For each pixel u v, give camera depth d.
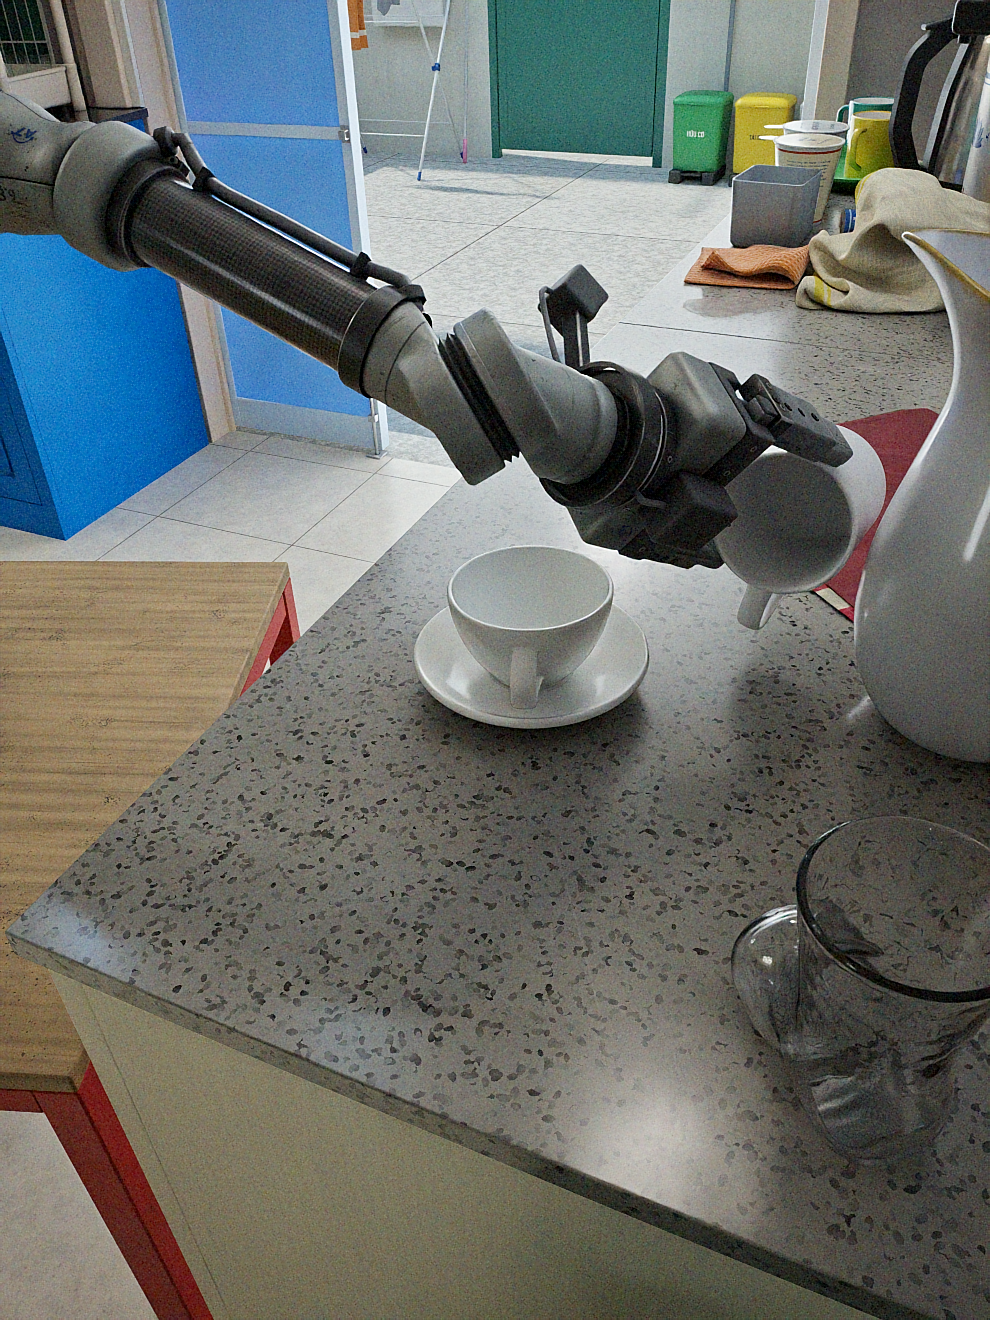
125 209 0.453
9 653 0.903
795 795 0.566
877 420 0.938
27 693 0.856
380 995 0.473
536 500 0.845
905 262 1.178
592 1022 0.458
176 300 2.702
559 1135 0.417
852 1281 0.369
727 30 5.091
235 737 0.621
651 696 0.638
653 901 0.511
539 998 0.469
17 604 0.966
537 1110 0.426
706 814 0.557
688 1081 0.434
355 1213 0.530
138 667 0.880
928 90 1.789
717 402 0.480
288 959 0.491
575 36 5.397
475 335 0.417
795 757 0.590
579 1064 0.442
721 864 0.528
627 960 0.484
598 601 0.637
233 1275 0.683
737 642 0.680
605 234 4.562
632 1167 0.405
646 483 0.485
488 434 0.425
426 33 5.695
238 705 0.646
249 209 0.457
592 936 0.495
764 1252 0.380
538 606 0.668
